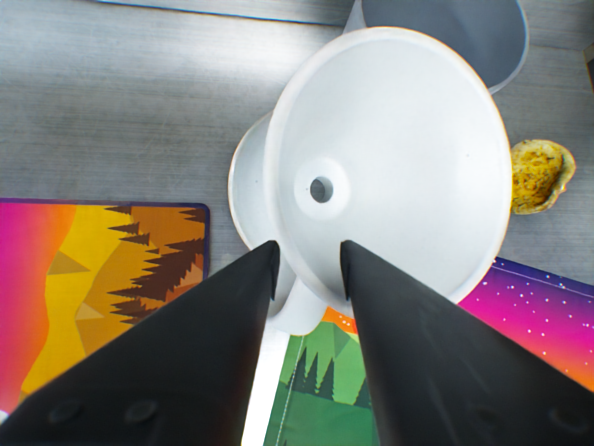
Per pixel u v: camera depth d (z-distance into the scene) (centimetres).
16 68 30.4
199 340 8.3
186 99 32.0
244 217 21.3
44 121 29.7
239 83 33.1
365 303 10.6
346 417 27.5
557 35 37.8
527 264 32.9
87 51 31.7
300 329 18.2
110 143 30.1
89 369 7.4
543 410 6.1
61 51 31.4
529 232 33.8
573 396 6.4
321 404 27.5
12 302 26.0
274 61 34.2
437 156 19.0
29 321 25.9
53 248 27.3
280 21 35.3
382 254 19.0
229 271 12.5
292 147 16.6
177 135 31.1
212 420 6.4
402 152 20.0
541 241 33.7
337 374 28.2
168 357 7.7
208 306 10.0
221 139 31.5
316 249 17.2
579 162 36.5
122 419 6.1
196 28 33.8
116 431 5.8
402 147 19.9
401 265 18.1
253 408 26.9
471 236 17.6
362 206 22.0
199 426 6.1
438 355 7.6
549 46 39.4
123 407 6.3
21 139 29.1
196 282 28.2
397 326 8.9
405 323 9.0
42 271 26.8
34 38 31.3
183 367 7.4
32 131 29.4
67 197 28.5
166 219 29.0
